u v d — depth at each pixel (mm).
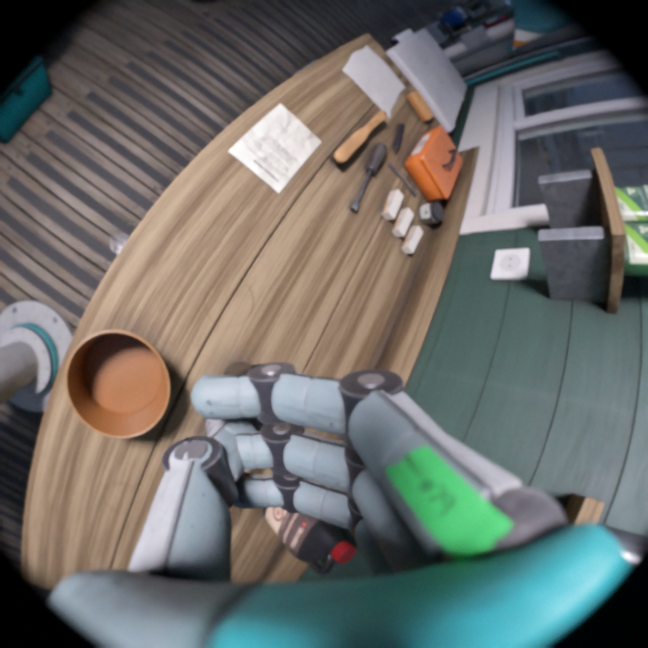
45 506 233
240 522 466
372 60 578
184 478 50
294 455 68
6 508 516
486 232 606
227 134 394
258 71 1158
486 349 474
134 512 338
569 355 337
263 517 498
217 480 59
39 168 624
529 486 288
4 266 598
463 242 656
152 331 365
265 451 71
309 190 505
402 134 640
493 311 500
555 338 372
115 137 819
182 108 973
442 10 2700
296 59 1281
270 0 1058
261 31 1097
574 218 359
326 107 506
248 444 72
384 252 640
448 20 2467
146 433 361
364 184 570
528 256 475
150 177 962
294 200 488
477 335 503
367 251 607
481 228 622
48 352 684
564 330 364
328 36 1393
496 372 432
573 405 297
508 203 617
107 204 867
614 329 285
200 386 68
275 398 65
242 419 81
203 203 391
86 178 783
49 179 671
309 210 509
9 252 607
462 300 571
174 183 357
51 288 757
